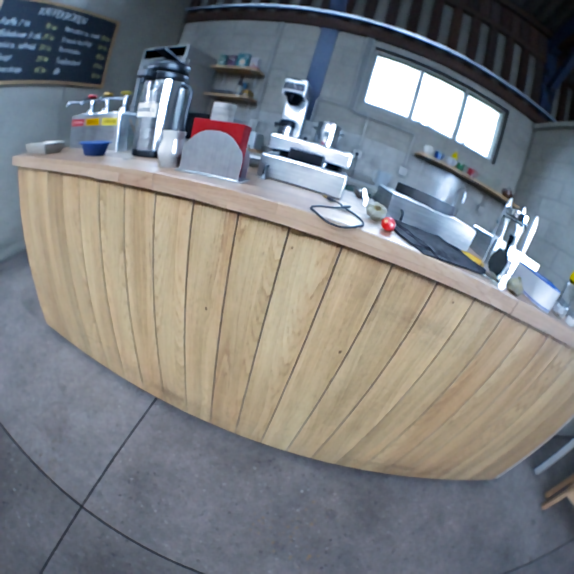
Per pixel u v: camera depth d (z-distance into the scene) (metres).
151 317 0.696
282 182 0.685
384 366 0.583
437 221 0.606
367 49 1.728
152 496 0.601
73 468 0.550
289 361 0.641
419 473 0.811
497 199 2.074
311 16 1.640
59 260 0.716
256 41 1.903
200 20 1.798
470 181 2.053
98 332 0.832
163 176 0.465
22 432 0.534
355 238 0.441
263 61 2.015
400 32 1.519
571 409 0.499
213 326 0.647
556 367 0.455
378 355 0.572
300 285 0.536
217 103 0.627
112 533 0.427
